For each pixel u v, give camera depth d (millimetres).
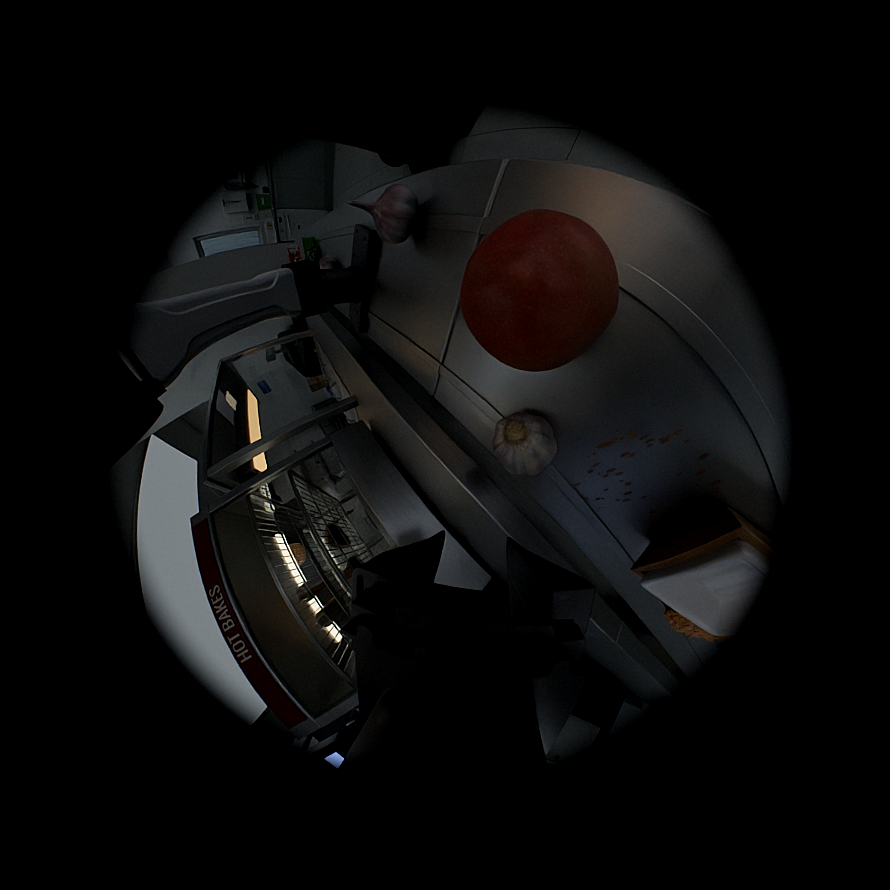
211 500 812
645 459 78
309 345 793
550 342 53
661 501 74
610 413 88
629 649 87
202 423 911
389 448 371
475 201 62
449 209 75
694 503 53
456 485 200
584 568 170
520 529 177
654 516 81
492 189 50
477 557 313
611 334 66
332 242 209
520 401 141
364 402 351
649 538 87
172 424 553
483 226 71
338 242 195
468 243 88
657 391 59
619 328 61
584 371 90
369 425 428
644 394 66
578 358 89
